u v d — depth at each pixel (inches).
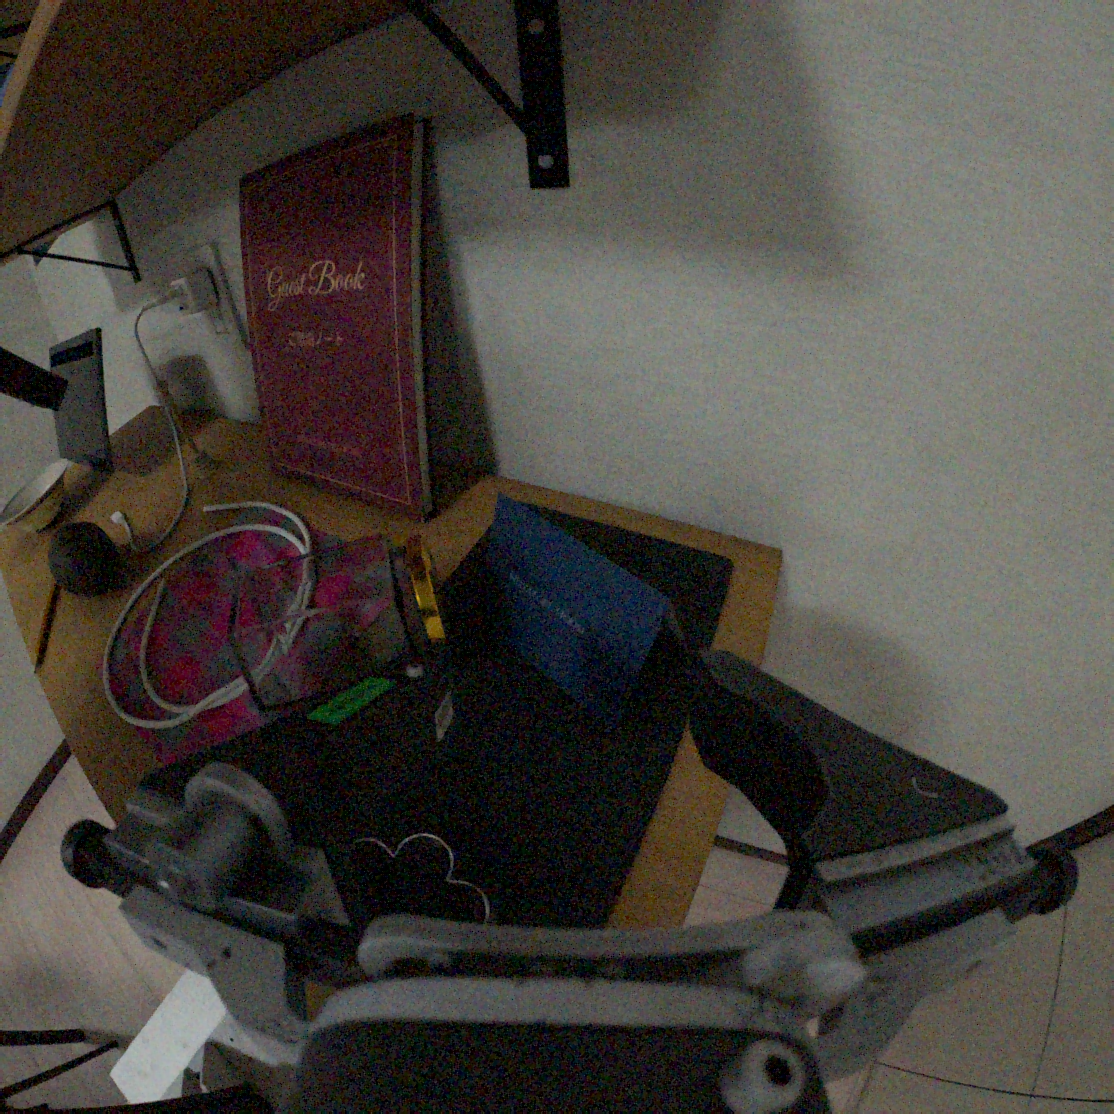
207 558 12.45
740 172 6.58
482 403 13.18
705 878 30.29
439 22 3.92
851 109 4.85
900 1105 11.14
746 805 24.76
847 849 2.09
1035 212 4.19
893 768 2.71
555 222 8.74
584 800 7.48
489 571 9.75
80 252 16.85
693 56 5.29
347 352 11.04
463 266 10.34
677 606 10.27
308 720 3.47
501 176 8.36
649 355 10.09
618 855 6.75
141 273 15.72
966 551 9.18
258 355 12.75
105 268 16.78
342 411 12.10
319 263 10.07
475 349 11.97
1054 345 5.40
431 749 4.51
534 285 10.02
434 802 7.54
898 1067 14.09
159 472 16.81
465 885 6.15
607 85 6.24
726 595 10.49
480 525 12.65
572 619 8.43
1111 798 10.60
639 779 7.67
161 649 10.05
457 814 7.38
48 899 23.28
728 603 10.32
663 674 9.12
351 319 10.48
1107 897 8.49
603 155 7.33
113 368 24.63
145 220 13.10
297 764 2.89
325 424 12.67
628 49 5.57
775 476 10.68
